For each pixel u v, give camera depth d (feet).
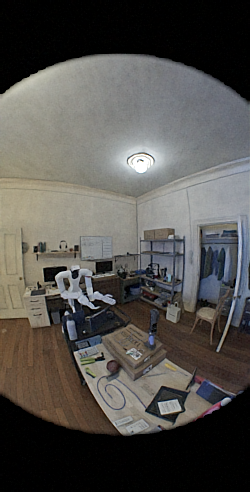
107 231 11.185
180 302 7.999
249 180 4.248
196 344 4.490
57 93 1.791
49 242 8.394
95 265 10.113
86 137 4.256
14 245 6.468
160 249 10.581
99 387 1.500
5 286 5.968
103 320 3.793
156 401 1.062
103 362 2.253
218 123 2.573
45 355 3.858
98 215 10.671
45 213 8.172
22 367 2.693
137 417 0.778
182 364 3.477
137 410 0.939
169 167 6.688
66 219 9.111
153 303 9.249
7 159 4.231
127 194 11.665
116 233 11.728
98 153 5.523
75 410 1.522
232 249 7.230
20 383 1.867
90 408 1.711
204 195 6.971
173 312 6.995
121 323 3.847
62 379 2.780
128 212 12.545
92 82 1.650
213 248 8.604
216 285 8.213
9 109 1.598
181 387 1.304
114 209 11.597
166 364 1.994
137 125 3.656
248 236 4.763
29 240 7.546
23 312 6.488
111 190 10.642
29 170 5.923
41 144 4.087
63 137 4.007
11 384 1.603
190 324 6.317
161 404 0.974
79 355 2.405
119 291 10.103
